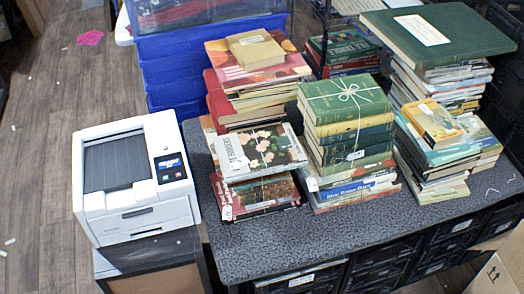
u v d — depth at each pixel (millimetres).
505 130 1544
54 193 2445
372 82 1276
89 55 3534
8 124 2923
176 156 1321
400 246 1578
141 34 1755
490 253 2075
